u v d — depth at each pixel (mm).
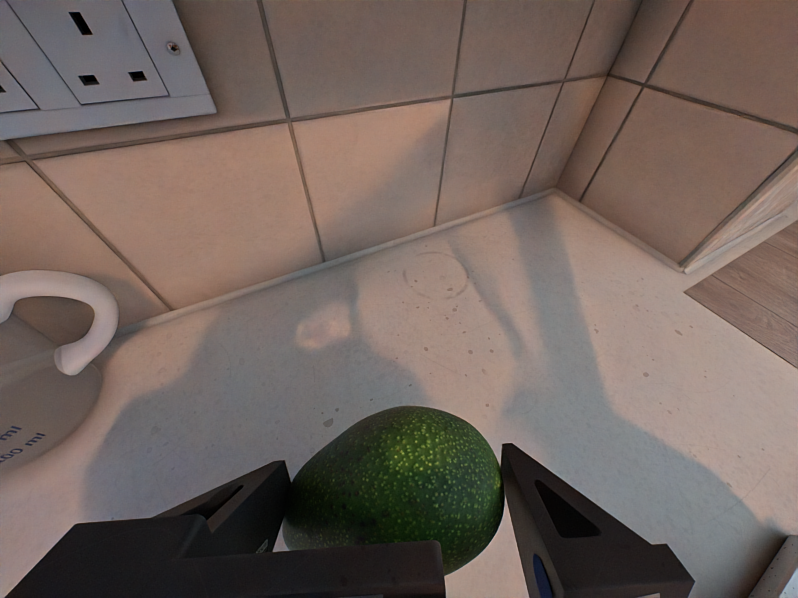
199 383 243
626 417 238
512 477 103
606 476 210
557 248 375
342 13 193
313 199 275
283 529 108
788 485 211
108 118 168
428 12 217
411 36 222
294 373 252
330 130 240
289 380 248
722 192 301
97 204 199
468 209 396
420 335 282
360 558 58
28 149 167
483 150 336
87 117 164
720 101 280
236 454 210
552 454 218
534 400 245
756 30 248
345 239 327
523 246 375
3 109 148
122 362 252
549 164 415
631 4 298
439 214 374
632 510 198
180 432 218
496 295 319
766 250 387
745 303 324
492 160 354
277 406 233
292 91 209
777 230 420
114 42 150
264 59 190
